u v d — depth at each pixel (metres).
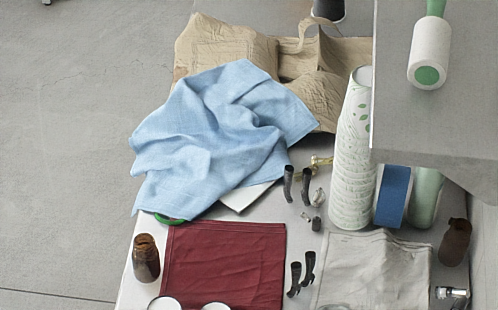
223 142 1.881
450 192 1.808
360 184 1.658
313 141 1.897
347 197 1.685
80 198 2.980
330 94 1.919
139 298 1.633
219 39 2.034
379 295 1.623
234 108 1.859
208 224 1.744
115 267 2.797
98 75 3.377
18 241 2.857
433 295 1.642
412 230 1.743
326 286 1.649
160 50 3.473
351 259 1.691
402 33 1.407
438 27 1.334
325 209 1.776
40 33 3.539
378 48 1.382
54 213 2.936
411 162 1.256
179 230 1.733
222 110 1.859
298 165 1.852
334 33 2.130
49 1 3.636
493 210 1.520
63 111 3.249
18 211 2.939
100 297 2.722
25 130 3.184
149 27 3.564
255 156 1.826
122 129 3.191
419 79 1.309
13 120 3.217
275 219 1.759
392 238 1.712
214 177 1.780
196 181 1.788
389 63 1.359
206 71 1.938
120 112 3.248
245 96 1.891
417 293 1.638
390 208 1.675
